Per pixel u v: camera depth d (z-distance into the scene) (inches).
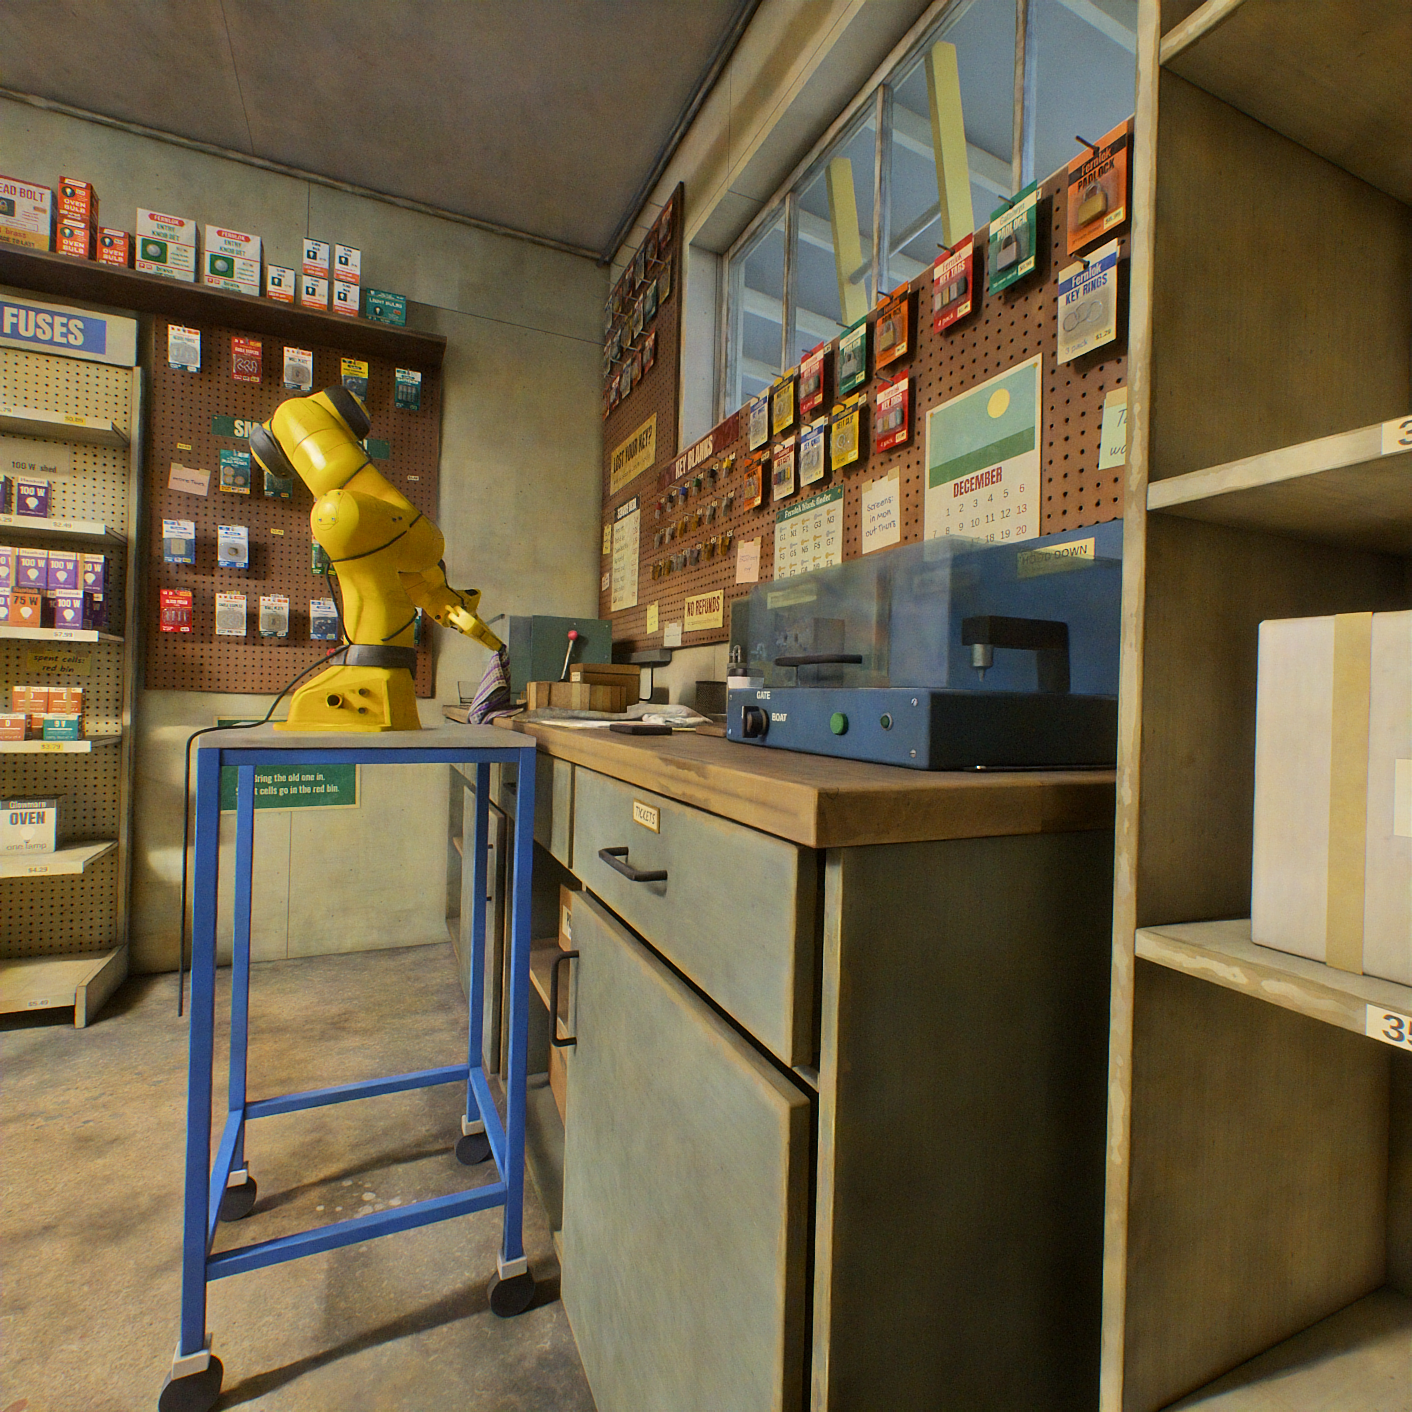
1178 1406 21.83
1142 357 21.33
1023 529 42.67
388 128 96.13
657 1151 29.14
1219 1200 22.84
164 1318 45.10
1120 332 37.57
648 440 101.22
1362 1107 26.11
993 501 44.79
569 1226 40.58
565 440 120.50
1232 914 22.82
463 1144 60.21
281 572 103.66
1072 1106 23.69
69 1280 47.75
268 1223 53.30
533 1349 43.68
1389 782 17.43
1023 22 51.07
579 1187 39.00
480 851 60.51
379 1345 43.66
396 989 95.40
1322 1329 24.71
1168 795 21.66
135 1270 48.71
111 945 96.02
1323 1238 25.19
